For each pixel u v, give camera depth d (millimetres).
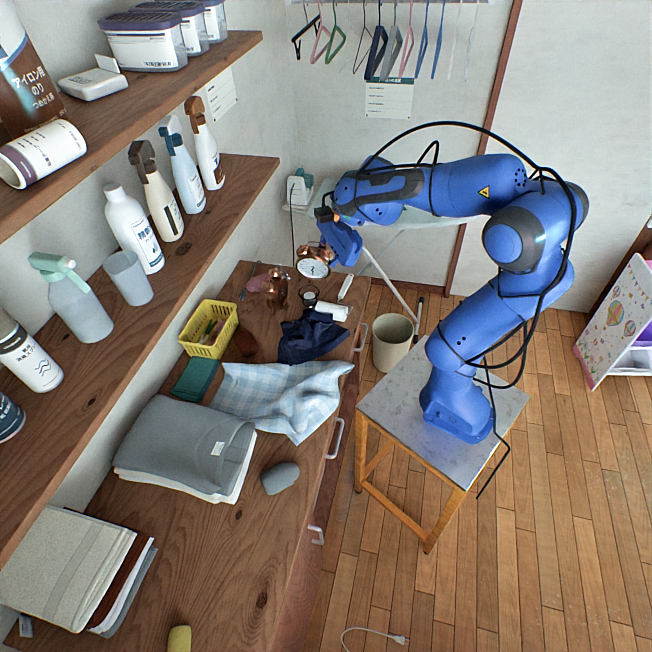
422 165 788
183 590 853
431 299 2522
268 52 1565
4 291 702
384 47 1582
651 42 1450
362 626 1437
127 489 1002
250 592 845
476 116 1766
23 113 571
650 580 1492
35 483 574
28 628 803
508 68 1611
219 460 970
